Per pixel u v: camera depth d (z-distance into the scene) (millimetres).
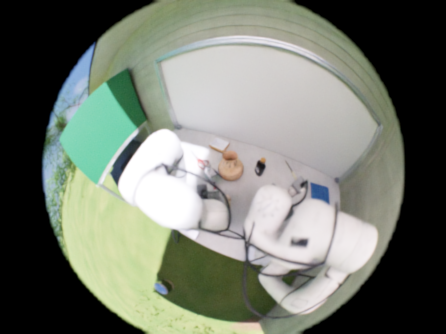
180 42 288
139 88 742
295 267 84
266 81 398
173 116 863
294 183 235
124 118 778
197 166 731
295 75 289
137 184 120
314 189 581
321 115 369
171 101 748
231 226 517
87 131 316
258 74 382
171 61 406
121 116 723
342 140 361
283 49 192
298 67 241
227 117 709
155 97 821
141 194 115
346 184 597
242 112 629
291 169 679
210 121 801
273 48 213
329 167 572
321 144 499
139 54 302
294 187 233
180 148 224
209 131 899
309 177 639
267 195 175
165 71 487
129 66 410
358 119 167
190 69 460
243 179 664
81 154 296
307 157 644
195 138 890
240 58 333
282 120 544
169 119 1061
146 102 929
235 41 225
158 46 281
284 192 171
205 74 476
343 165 462
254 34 186
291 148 667
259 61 314
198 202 162
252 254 412
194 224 165
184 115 845
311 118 425
